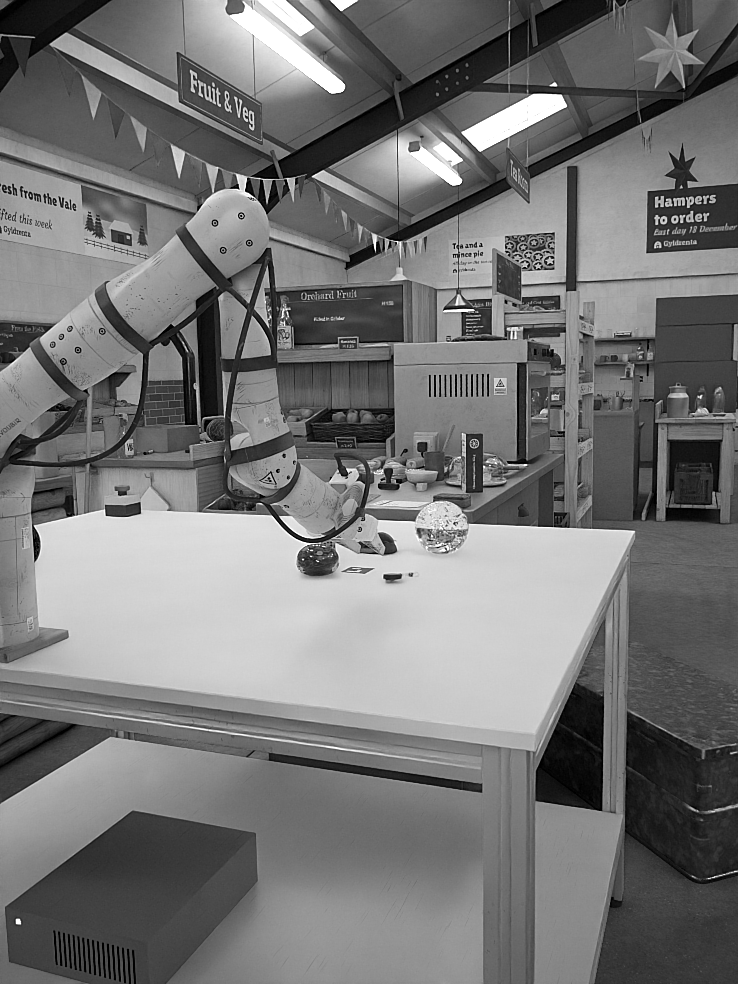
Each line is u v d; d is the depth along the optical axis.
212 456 4.515
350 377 4.653
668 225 11.775
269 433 1.208
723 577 5.449
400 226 13.013
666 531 7.051
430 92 8.319
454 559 1.758
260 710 1.012
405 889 1.785
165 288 1.101
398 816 2.081
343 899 1.755
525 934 0.941
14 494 1.185
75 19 5.156
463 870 1.849
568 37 8.915
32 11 5.222
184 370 8.732
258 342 1.177
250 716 1.030
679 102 11.443
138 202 8.358
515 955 0.948
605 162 11.948
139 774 2.330
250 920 1.692
